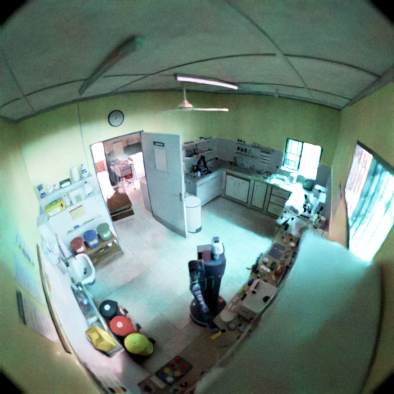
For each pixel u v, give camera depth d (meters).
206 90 3.389
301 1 0.129
